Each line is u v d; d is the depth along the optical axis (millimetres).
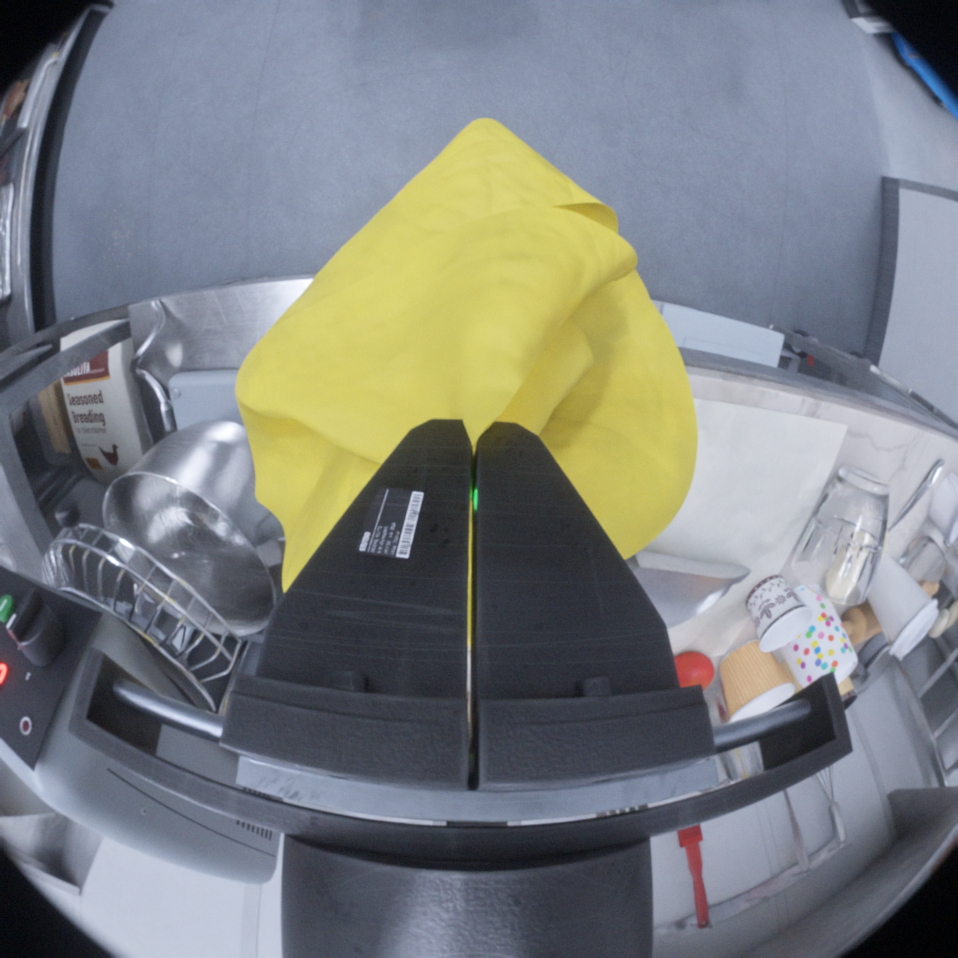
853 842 265
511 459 98
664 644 65
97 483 1108
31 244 722
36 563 366
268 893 307
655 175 874
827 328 1074
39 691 110
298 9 521
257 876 247
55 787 75
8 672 103
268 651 59
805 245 928
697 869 337
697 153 821
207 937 176
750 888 291
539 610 69
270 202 888
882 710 521
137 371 537
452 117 801
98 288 920
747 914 241
